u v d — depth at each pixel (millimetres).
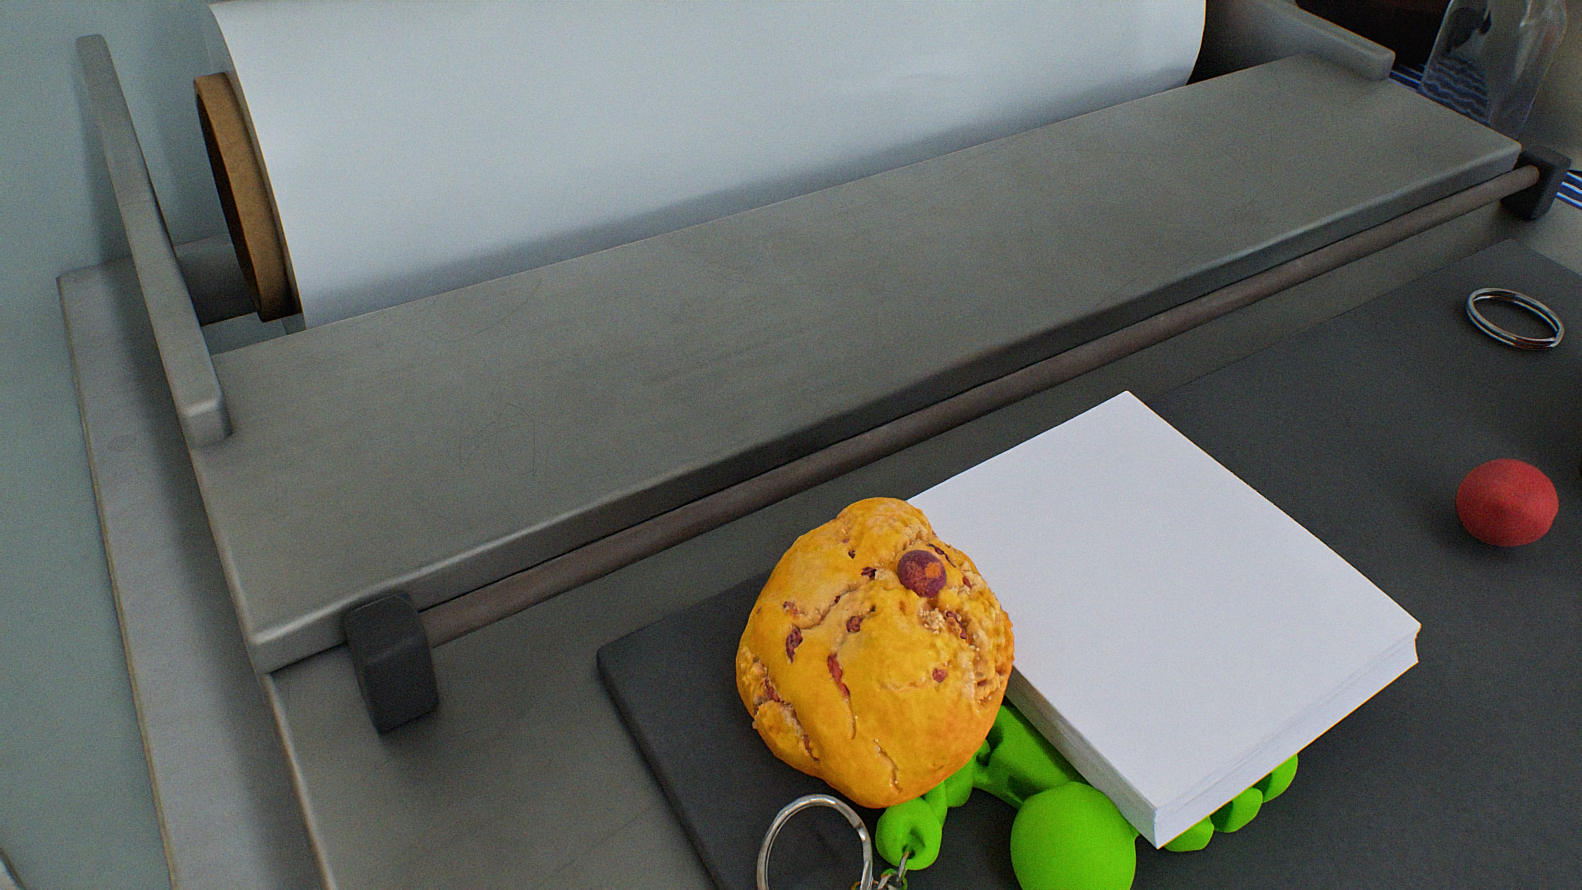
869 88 471
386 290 394
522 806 242
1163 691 234
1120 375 371
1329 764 254
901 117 486
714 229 400
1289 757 236
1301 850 237
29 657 678
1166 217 424
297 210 366
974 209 421
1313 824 242
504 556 284
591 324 352
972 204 424
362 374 327
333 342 337
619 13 422
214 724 382
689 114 431
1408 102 519
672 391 329
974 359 352
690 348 346
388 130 378
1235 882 231
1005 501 276
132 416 497
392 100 379
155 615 415
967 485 281
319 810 239
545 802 243
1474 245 450
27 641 672
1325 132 488
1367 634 249
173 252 348
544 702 262
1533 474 294
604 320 354
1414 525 314
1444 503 322
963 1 491
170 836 351
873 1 470
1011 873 229
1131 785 215
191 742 376
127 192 370
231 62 368
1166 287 392
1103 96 553
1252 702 233
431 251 395
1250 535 271
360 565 272
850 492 321
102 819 768
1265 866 234
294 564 271
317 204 369
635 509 301
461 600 257
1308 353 374
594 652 273
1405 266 434
